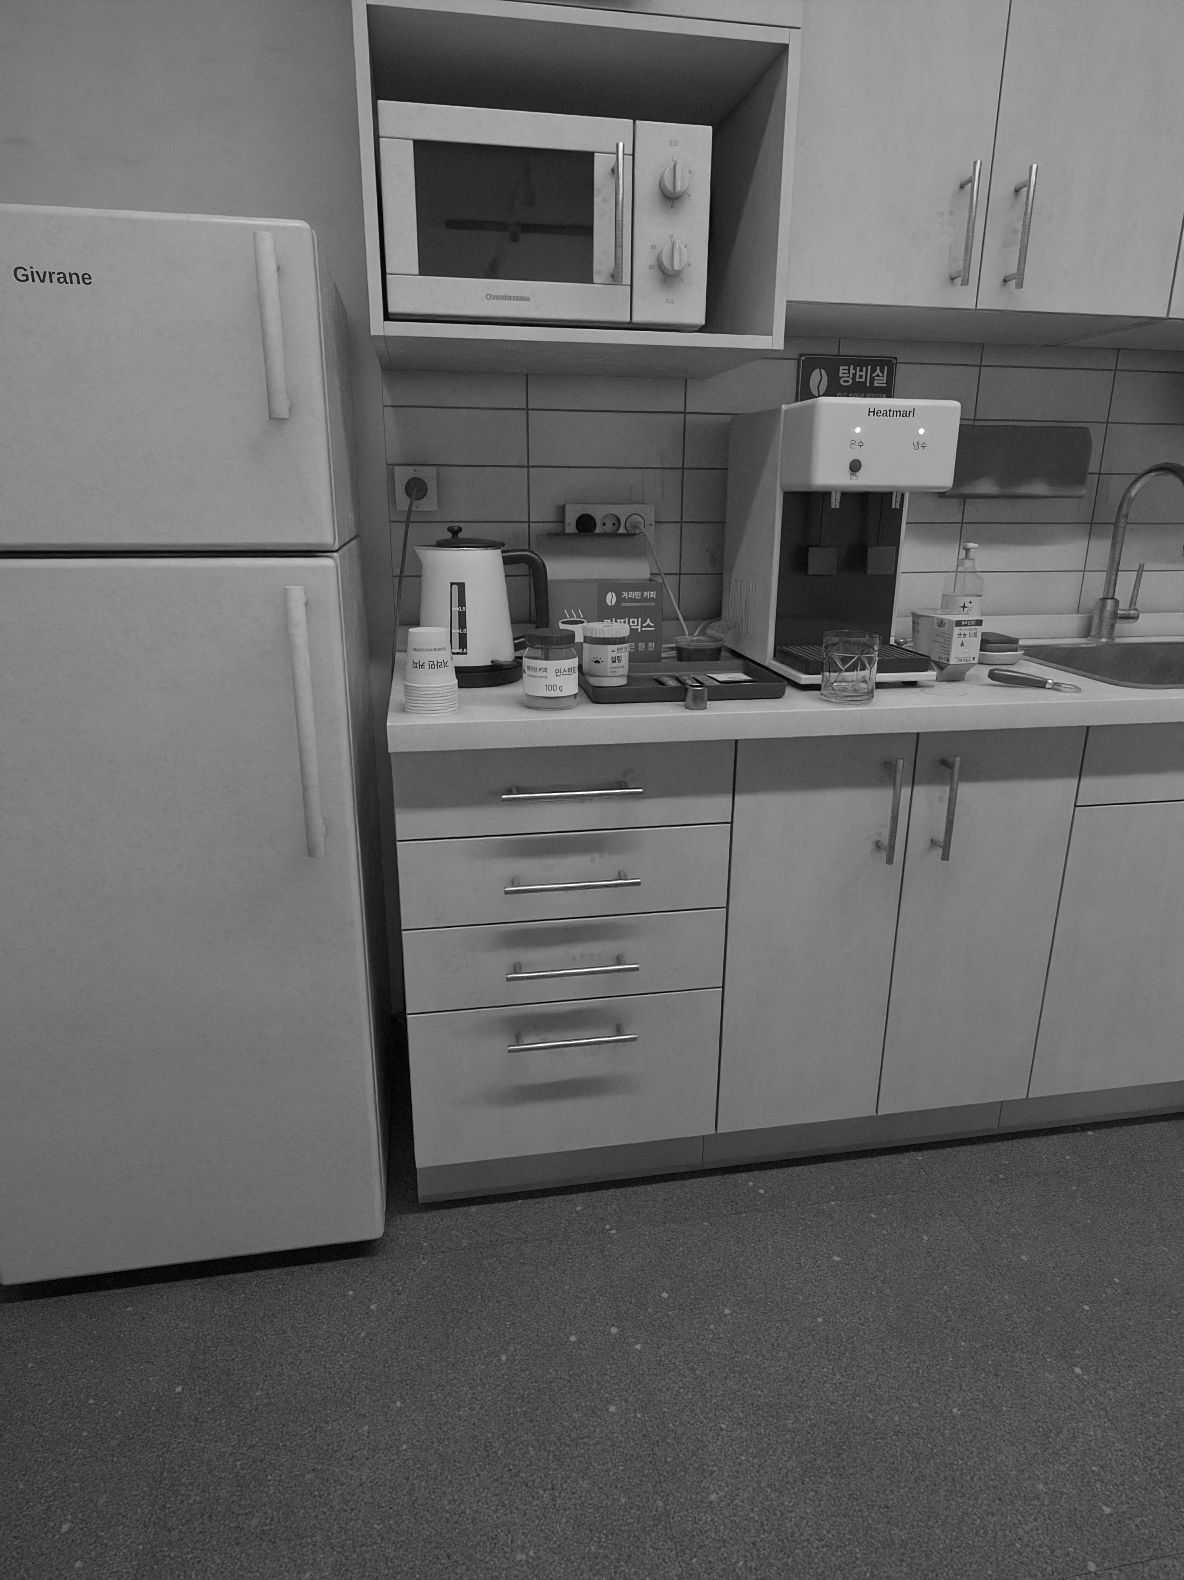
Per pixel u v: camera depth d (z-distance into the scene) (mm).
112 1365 1308
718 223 1623
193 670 1178
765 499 1584
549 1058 1500
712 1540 1096
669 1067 1545
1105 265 1541
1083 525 2014
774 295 1389
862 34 1380
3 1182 1332
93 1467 1172
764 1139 1704
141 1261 1409
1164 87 1476
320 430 1126
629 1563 1072
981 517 1968
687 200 1348
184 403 1091
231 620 1169
